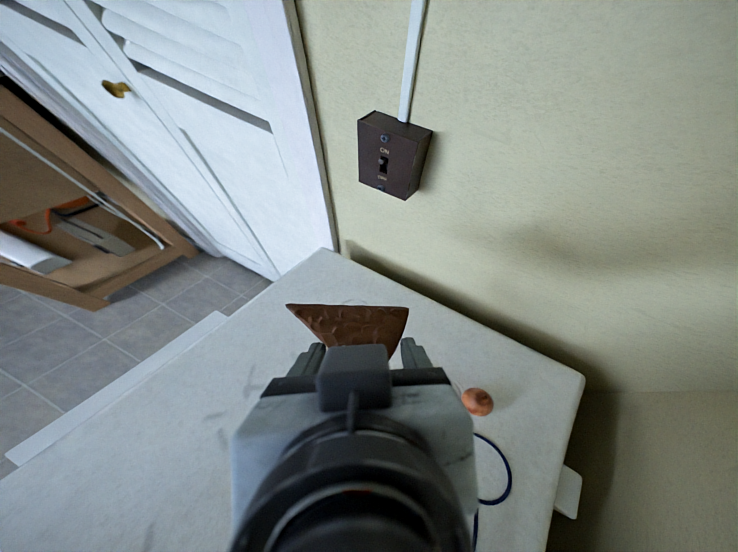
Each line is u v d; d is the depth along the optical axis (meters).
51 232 1.425
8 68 0.778
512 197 0.324
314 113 0.373
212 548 0.347
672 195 0.254
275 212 0.758
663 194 0.256
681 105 0.213
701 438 0.405
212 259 1.547
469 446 0.121
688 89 0.207
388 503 0.091
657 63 0.205
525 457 0.403
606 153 0.251
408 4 0.244
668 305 0.344
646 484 0.426
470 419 0.122
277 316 0.499
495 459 0.400
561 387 0.458
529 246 0.369
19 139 0.906
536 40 0.221
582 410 0.607
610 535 0.432
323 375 0.124
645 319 0.377
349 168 0.426
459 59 0.251
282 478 0.091
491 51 0.237
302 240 0.822
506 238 0.378
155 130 0.728
